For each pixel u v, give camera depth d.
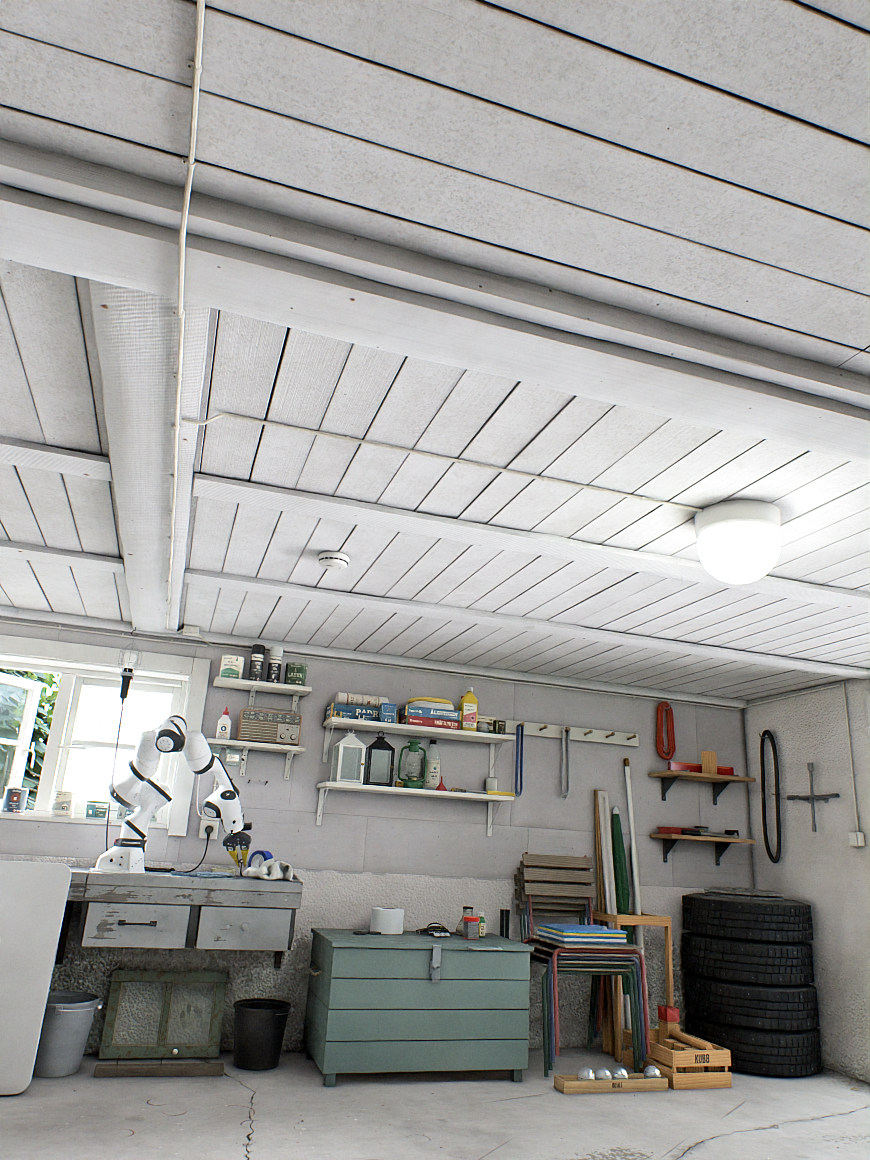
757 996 3.880
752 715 4.950
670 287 1.415
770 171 1.162
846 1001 3.988
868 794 4.046
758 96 1.050
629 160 1.158
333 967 3.360
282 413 1.918
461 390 1.775
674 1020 3.892
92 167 1.220
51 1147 2.480
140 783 3.592
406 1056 3.353
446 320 1.425
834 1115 3.276
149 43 1.027
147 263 1.330
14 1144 2.485
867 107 1.055
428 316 1.418
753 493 2.184
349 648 4.275
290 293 1.379
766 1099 3.440
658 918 4.168
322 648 4.266
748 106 1.063
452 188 1.229
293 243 1.301
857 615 3.187
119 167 1.228
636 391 1.615
